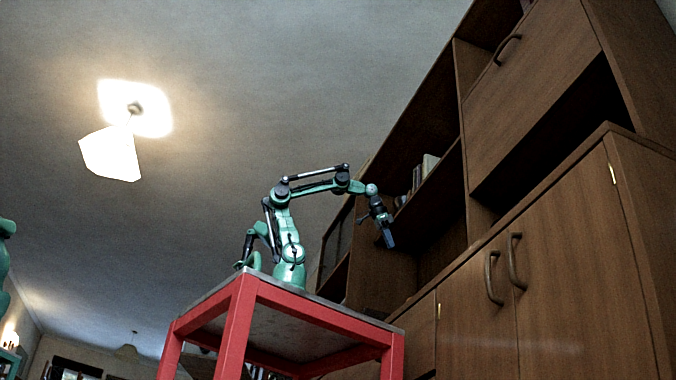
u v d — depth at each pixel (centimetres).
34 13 278.9
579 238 74.7
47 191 442.1
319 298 111.1
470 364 94.6
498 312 91.0
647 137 77.3
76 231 497.4
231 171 385.9
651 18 114.7
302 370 145.8
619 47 94.2
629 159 71.0
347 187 156.8
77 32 289.5
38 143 384.5
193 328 123.8
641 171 70.5
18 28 289.0
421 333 119.9
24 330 726.7
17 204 469.9
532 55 122.9
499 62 139.1
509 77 132.6
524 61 126.3
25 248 551.7
